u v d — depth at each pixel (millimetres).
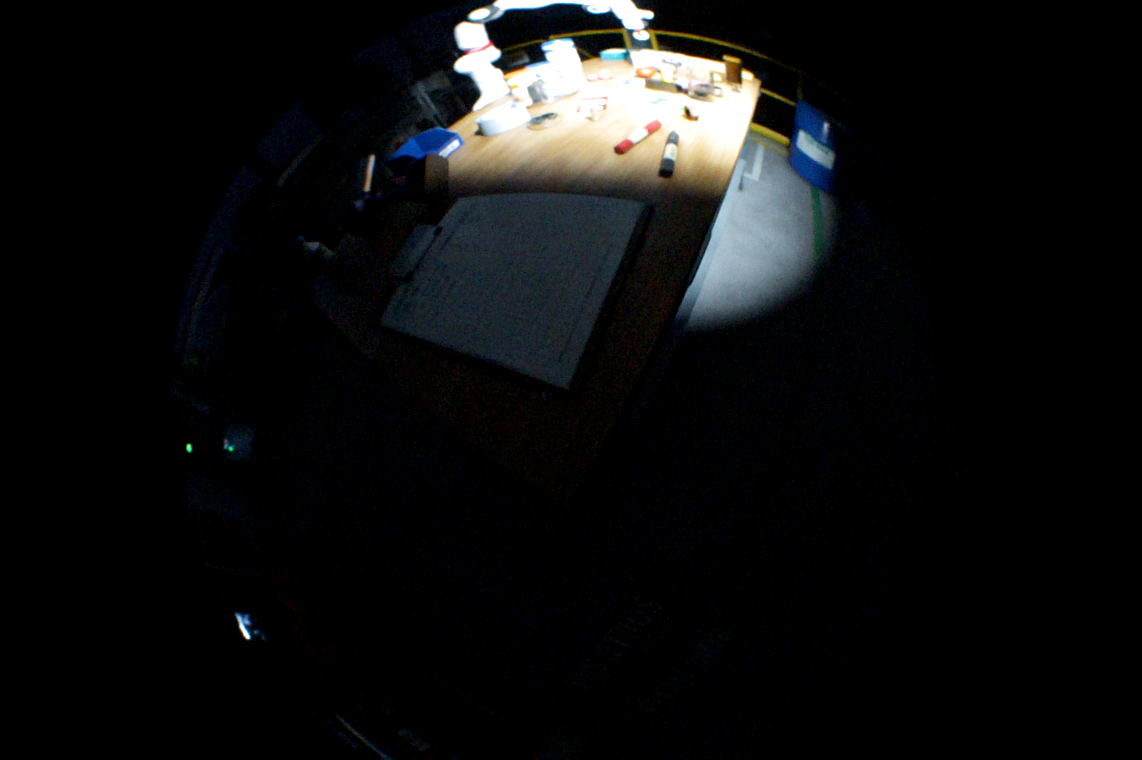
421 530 1168
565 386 238
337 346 1643
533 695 863
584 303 250
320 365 1676
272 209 748
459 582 1076
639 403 849
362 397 1436
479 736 771
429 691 815
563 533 1043
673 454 1024
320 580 1282
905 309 805
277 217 876
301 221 1168
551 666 903
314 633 487
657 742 620
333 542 1298
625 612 919
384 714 332
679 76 400
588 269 257
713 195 257
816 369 949
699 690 722
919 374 723
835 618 627
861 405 853
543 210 290
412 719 419
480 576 1065
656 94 358
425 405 270
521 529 1078
